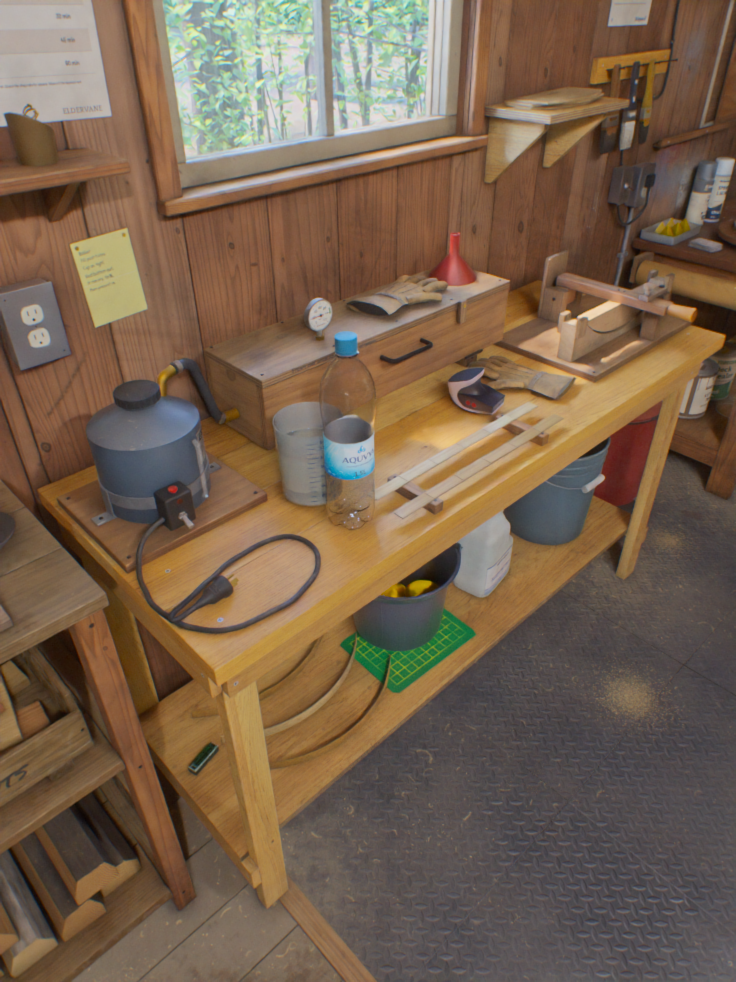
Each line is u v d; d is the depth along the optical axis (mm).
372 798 1714
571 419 1499
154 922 1493
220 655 985
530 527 2140
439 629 1884
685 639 2114
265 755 1241
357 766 1783
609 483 2540
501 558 1952
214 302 1411
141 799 1253
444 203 1752
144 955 1442
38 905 1428
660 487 2741
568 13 1770
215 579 1063
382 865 1584
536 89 1809
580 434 1470
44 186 975
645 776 1754
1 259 1105
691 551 2436
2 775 1068
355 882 1555
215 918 1498
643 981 1397
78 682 1309
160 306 1331
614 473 2513
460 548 1785
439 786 1738
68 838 1397
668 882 1549
